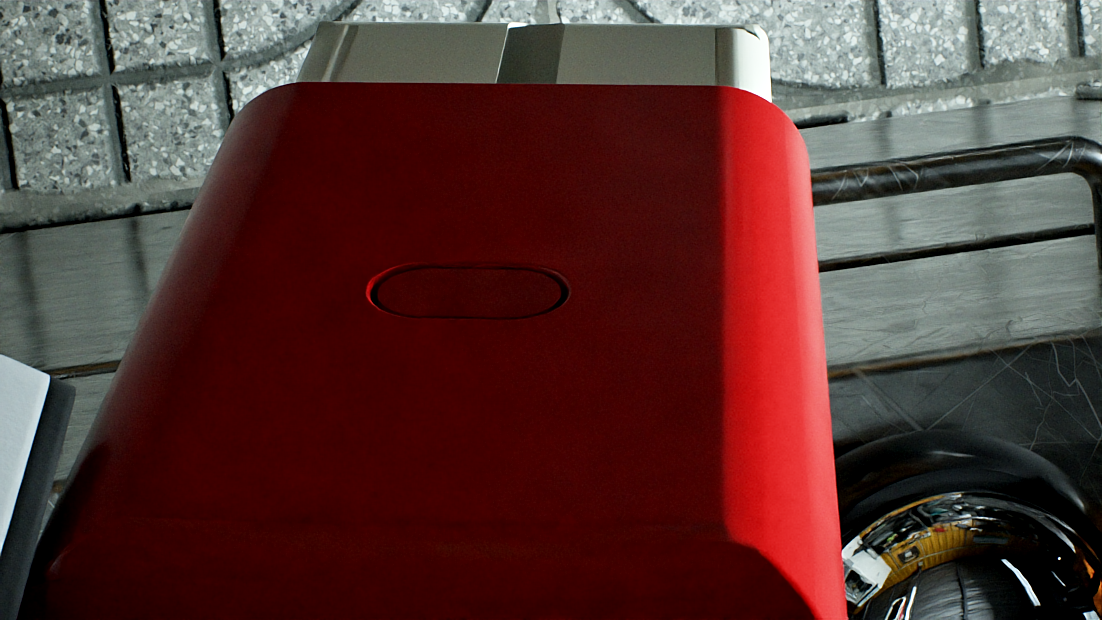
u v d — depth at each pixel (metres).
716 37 0.191
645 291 0.139
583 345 0.134
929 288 0.616
